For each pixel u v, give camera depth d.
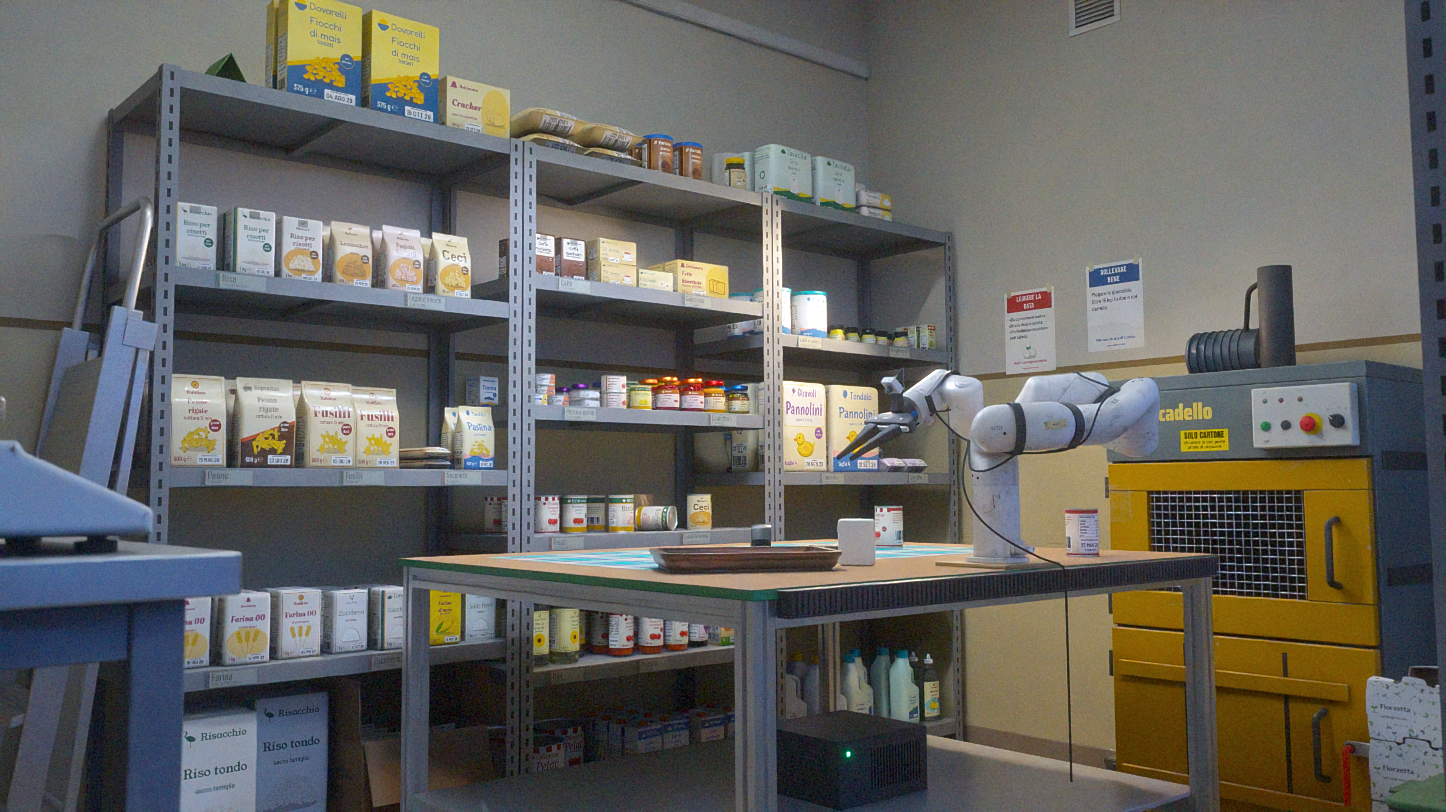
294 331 3.314
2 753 2.797
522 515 3.221
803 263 4.650
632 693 3.989
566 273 3.432
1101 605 4.042
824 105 4.784
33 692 2.424
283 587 2.960
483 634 3.195
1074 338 4.168
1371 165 3.458
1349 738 2.851
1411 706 2.566
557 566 2.533
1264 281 3.339
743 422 3.771
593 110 4.033
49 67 2.952
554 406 3.312
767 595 1.921
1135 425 2.450
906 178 4.776
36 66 2.933
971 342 4.499
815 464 4.019
